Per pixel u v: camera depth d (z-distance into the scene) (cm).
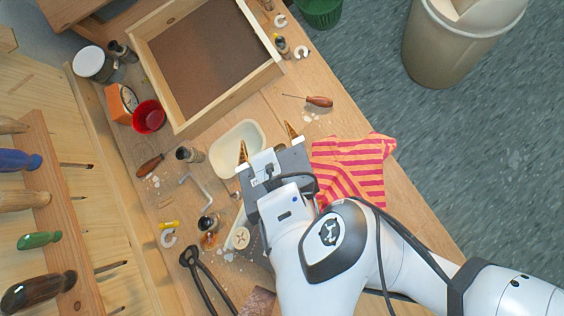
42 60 100.1
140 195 98.0
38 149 70.0
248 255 89.4
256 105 106.2
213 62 111.0
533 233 162.9
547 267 157.8
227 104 101.0
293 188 56.9
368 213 53.1
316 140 101.5
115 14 136.7
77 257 62.5
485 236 163.3
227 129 103.9
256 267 90.1
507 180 171.8
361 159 98.0
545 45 197.0
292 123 103.6
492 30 119.3
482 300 38.3
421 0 127.8
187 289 89.1
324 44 203.7
